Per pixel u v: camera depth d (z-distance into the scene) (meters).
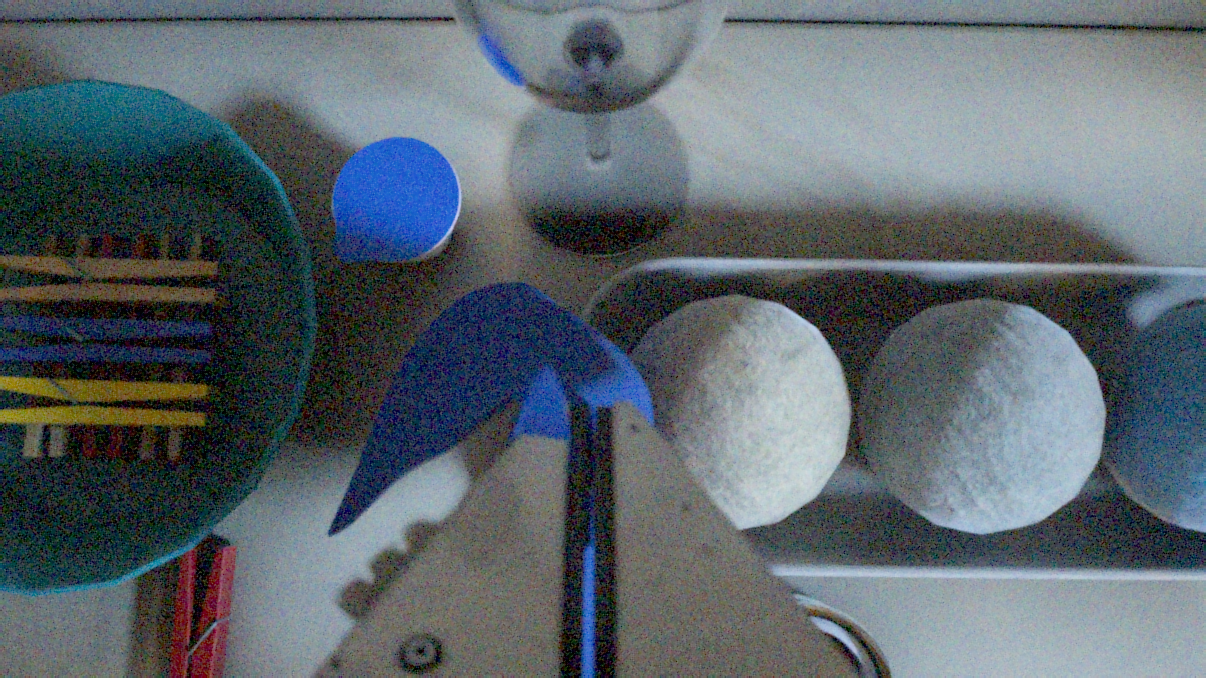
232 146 0.281
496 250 0.319
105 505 0.304
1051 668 0.294
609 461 0.101
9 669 0.300
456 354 0.204
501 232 0.320
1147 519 0.297
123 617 0.302
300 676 0.298
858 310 0.307
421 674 0.078
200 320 0.308
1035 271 0.279
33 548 0.281
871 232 0.317
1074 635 0.295
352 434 0.310
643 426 0.105
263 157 0.325
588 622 0.204
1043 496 0.245
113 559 0.273
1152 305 0.303
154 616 0.302
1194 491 0.249
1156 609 0.296
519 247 0.319
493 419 0.310
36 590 0.259
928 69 0.326
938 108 0.323
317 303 0.317
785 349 0.246
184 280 0.301
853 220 0.318
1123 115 0.322
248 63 0.331
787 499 0.250
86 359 0.291
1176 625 0.295
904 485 0.259
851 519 0.299
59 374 0.301
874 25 0.329
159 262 0.296
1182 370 0.250
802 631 0.082
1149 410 0.254
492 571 0.087
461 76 0.329
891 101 0.324
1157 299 0.300
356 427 0.310
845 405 0.255
